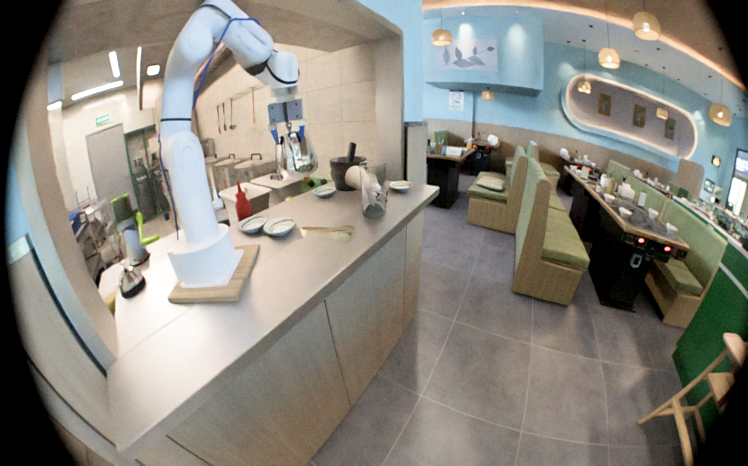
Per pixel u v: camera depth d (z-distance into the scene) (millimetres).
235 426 384
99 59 937
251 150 1885
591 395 770
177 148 281
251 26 332
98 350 133
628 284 1202
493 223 2679
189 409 175
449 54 4165
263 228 625
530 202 1631
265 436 477
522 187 2342
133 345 205
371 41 882
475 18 3574
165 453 193
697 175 1708
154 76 2049
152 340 231
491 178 2787
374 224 642
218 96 2016
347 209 743
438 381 1102
